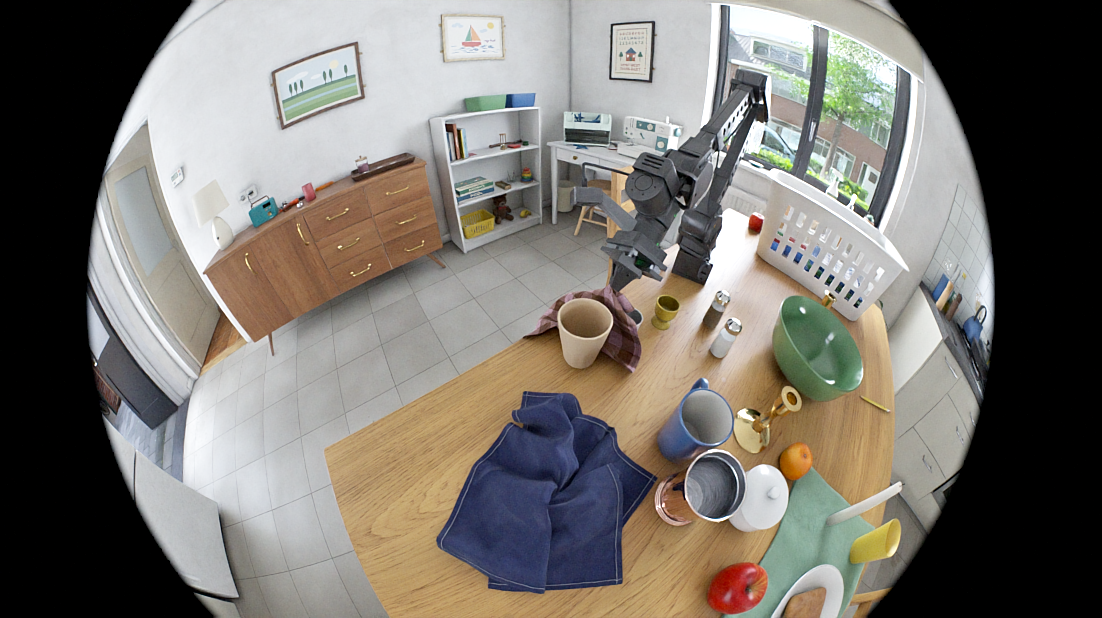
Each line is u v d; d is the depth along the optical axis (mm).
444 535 232
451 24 1187
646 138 1786
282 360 1253
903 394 373
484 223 2090
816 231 488
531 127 1916
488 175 2129
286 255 1081
